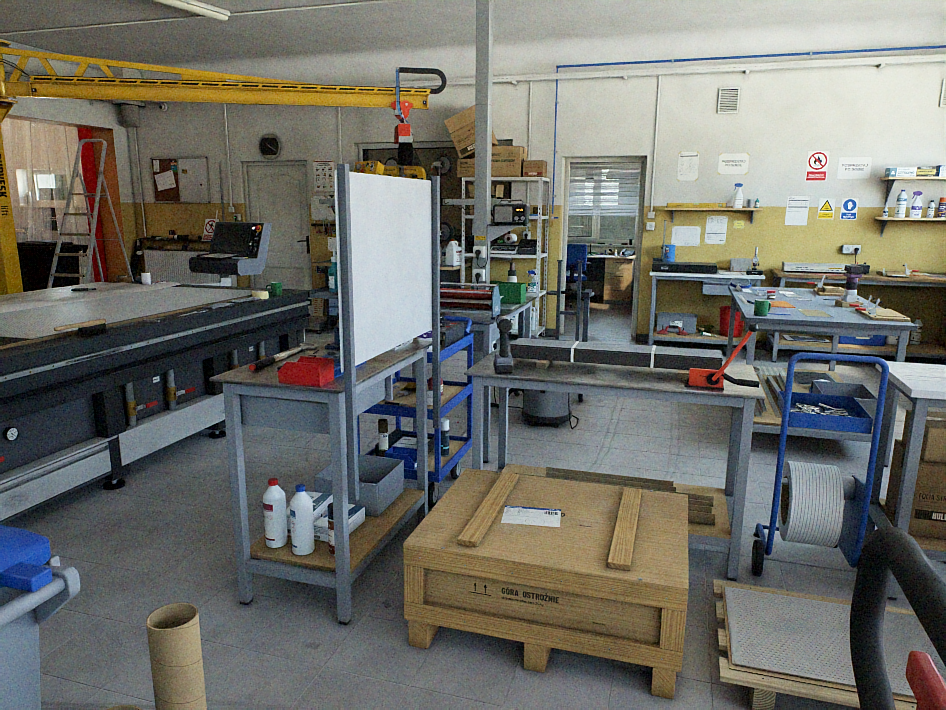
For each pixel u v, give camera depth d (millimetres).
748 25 6678
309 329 8193
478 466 3044
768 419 4310
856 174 6844
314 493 2933
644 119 7317
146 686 2173
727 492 3201
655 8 6134
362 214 2307
